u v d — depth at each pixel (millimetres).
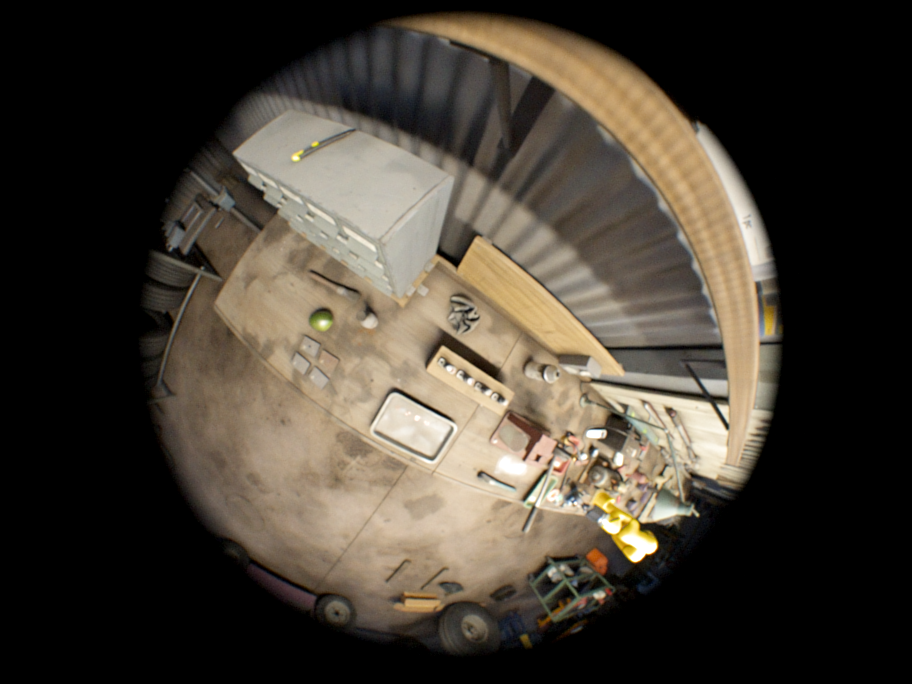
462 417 676
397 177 250
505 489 678
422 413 640
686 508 249
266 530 954
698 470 690
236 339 1132
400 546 1334
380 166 244
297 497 1148
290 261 555
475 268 537
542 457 498
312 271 577
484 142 279
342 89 223
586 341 507
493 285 566
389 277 401
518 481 715
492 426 701
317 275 564
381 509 1347
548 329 598
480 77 163
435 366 561
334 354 585
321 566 1052
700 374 284
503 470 701
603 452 856
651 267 288
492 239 551
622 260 342
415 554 1356
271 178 208
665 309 334
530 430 554
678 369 353
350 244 293
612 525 507
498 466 697
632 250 295
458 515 1514
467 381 527
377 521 1320
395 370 633
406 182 253
